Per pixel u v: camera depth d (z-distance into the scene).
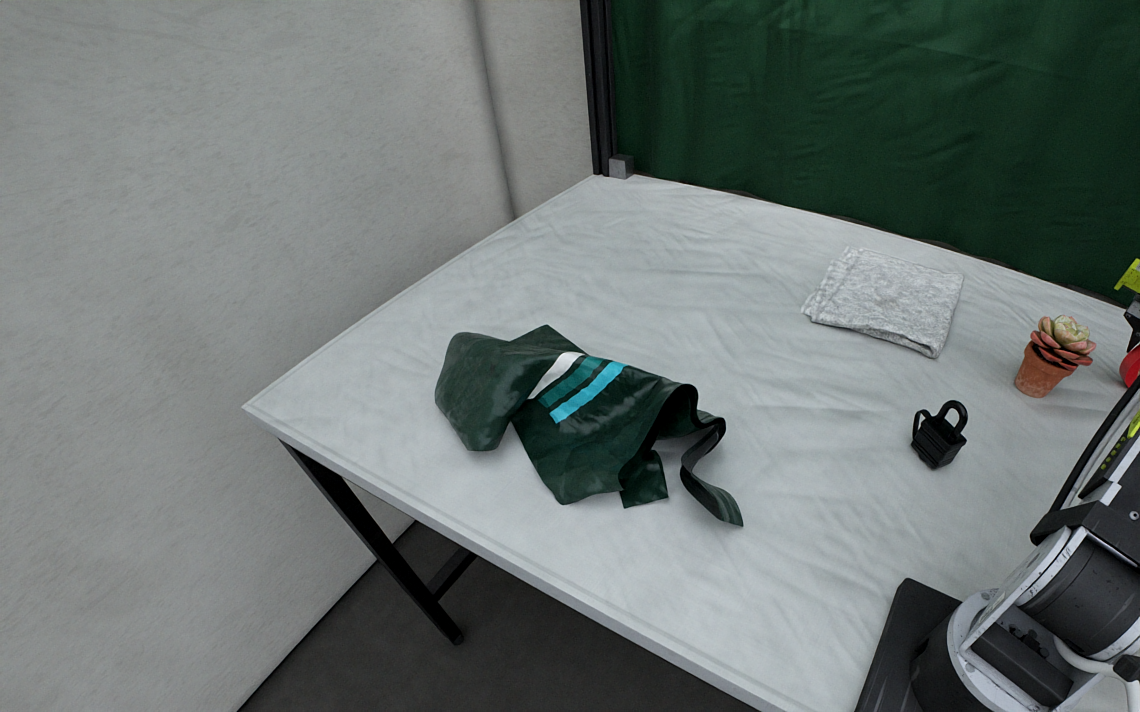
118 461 0.715
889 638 0.387
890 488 0.491
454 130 0.987
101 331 0.625
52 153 0.503
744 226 0.819
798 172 0.815
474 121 1.016
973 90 0.613
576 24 0.826
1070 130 0.591
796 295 0.691
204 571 0.925
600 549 0.456
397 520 1.367
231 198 0.700
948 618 0.336
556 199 0.899
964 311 0.674
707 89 0.788
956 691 0.314
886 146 0.730
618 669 1.190
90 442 0.668
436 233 1.076
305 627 1.221
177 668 0.942
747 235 0.799
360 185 0.876
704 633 0.409
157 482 0.784
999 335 0.643
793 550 0.452
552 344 0.622
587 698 1.152
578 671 1.188
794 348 0.620
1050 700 0.275
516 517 0.478
